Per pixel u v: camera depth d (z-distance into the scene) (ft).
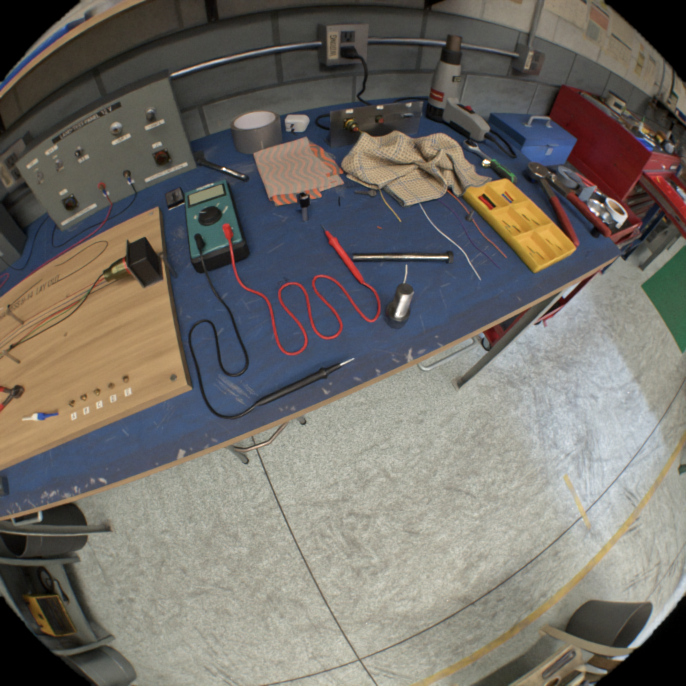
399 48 1.975
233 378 1.189
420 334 1.291
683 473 3.437
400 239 1.530
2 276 1.452
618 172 2.556
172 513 3.441
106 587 2.784
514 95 2.757
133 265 1.184
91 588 2.715
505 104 2.861
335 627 2.875
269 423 1.120
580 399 4.233
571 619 2.585
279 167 1.758
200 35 1.351
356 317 1.321
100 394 1.072
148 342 1.184
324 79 2.064
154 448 1.048
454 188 1.708
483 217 1.626
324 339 1.272
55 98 1.102
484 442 3.973
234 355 1.232
